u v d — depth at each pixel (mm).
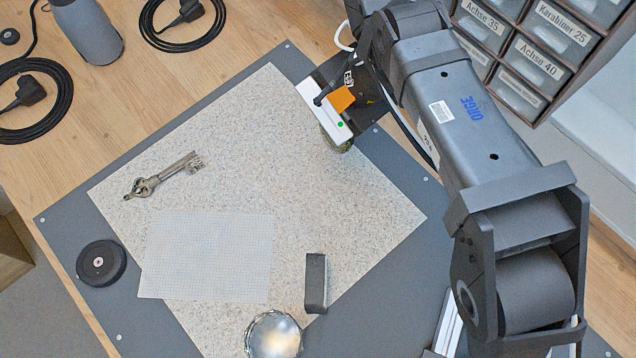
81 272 737
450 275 388
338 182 807
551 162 679
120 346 714
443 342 676
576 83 475
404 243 764
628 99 591
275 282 745
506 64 507
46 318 1617
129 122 870
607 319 714
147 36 946
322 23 946
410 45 405
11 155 850
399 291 735
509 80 520
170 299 739
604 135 604
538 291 335
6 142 853
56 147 854
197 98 886
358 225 777
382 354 700
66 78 905
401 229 772
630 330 707
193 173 821
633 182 580
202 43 928
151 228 784
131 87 900
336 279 744
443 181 372
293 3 968
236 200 800
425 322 716
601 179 620
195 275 752
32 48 937
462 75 388
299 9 961
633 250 732
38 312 1626
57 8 780
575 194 308
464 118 365
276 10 962
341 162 822
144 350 711
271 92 881
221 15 954
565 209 324
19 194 820
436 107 373
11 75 912
